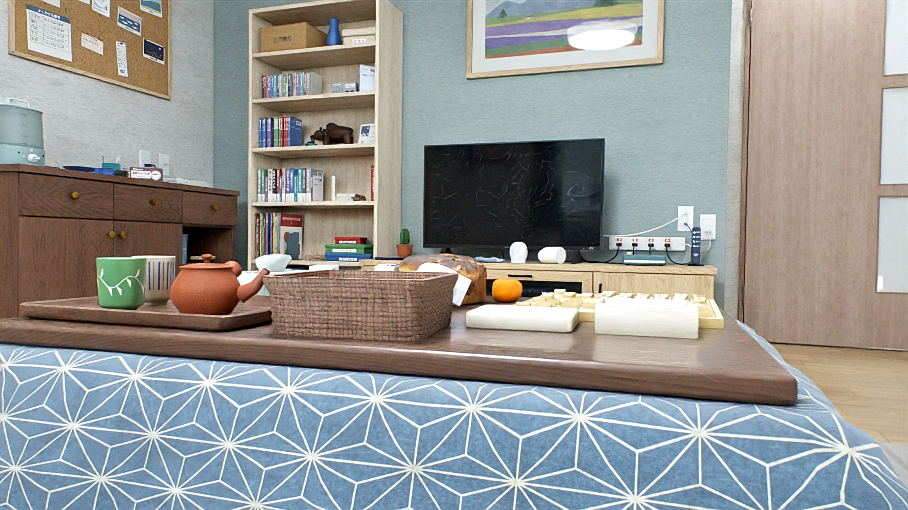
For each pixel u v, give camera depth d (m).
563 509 0.556
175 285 0.909
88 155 3.118
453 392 0.647
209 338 0.780
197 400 0.707
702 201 2.999
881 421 1.928
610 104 3.134
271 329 0.844
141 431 0.716
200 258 3.331
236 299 0.937
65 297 2.530
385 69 3.291
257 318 0.867
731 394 0.602
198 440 0.686
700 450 0.551
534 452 0.581
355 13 3.445
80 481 0.706
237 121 3.875
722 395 0.604
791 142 3.400
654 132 3.067
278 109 3.646
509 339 0.783
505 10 3.292
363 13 3.443
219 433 0.682
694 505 0.532
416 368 0.697
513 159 3.027
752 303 3.475
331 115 3.637
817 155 3.361
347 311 0.767
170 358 0.795
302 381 0.695
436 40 3.435
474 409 0.619
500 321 0.870
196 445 0.685
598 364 0.640
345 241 3.375
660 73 3.054
